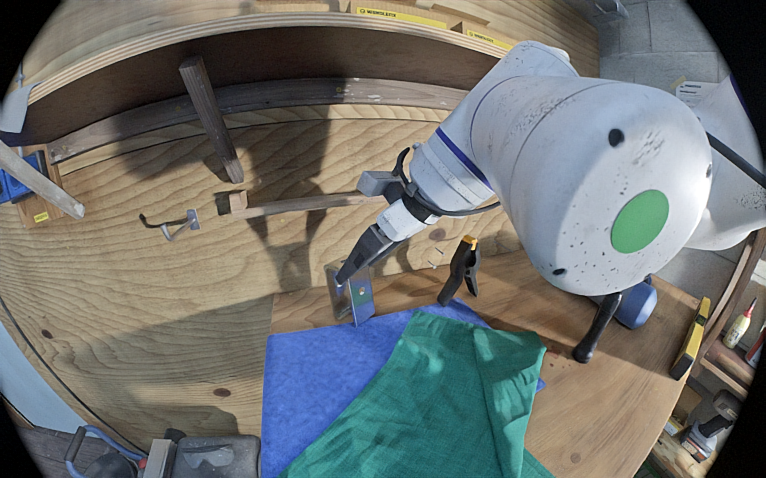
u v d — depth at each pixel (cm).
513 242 69.5
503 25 40.4
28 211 22.2
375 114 43.4
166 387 53.9
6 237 20.6
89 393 44.8
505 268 60.0
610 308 24.7
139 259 39.2
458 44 22.2
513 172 9.0
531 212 7.7
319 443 22.3
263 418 24.7
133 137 30.2
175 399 56.7
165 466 32.4
